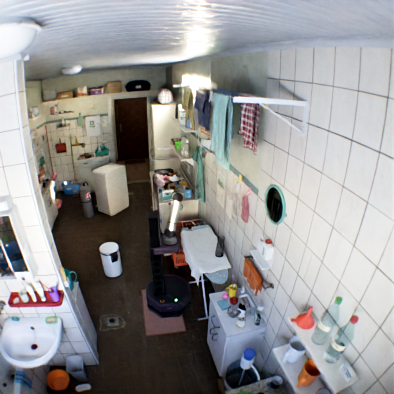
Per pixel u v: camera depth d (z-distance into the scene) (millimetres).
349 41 806
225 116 1299
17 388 1409
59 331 1744
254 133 1542
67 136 5547
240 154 2127
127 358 2388
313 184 1255
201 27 1003
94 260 3817
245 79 1835
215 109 1412
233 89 2079
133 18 784
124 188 5122
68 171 5924
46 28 709
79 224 4721
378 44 679
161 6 656
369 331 876
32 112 4190
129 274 3583
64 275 1770
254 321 1891
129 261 3840
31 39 574
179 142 4159
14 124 1214
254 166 1904
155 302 2820
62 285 1747
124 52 1947
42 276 1677
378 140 807
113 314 2921
